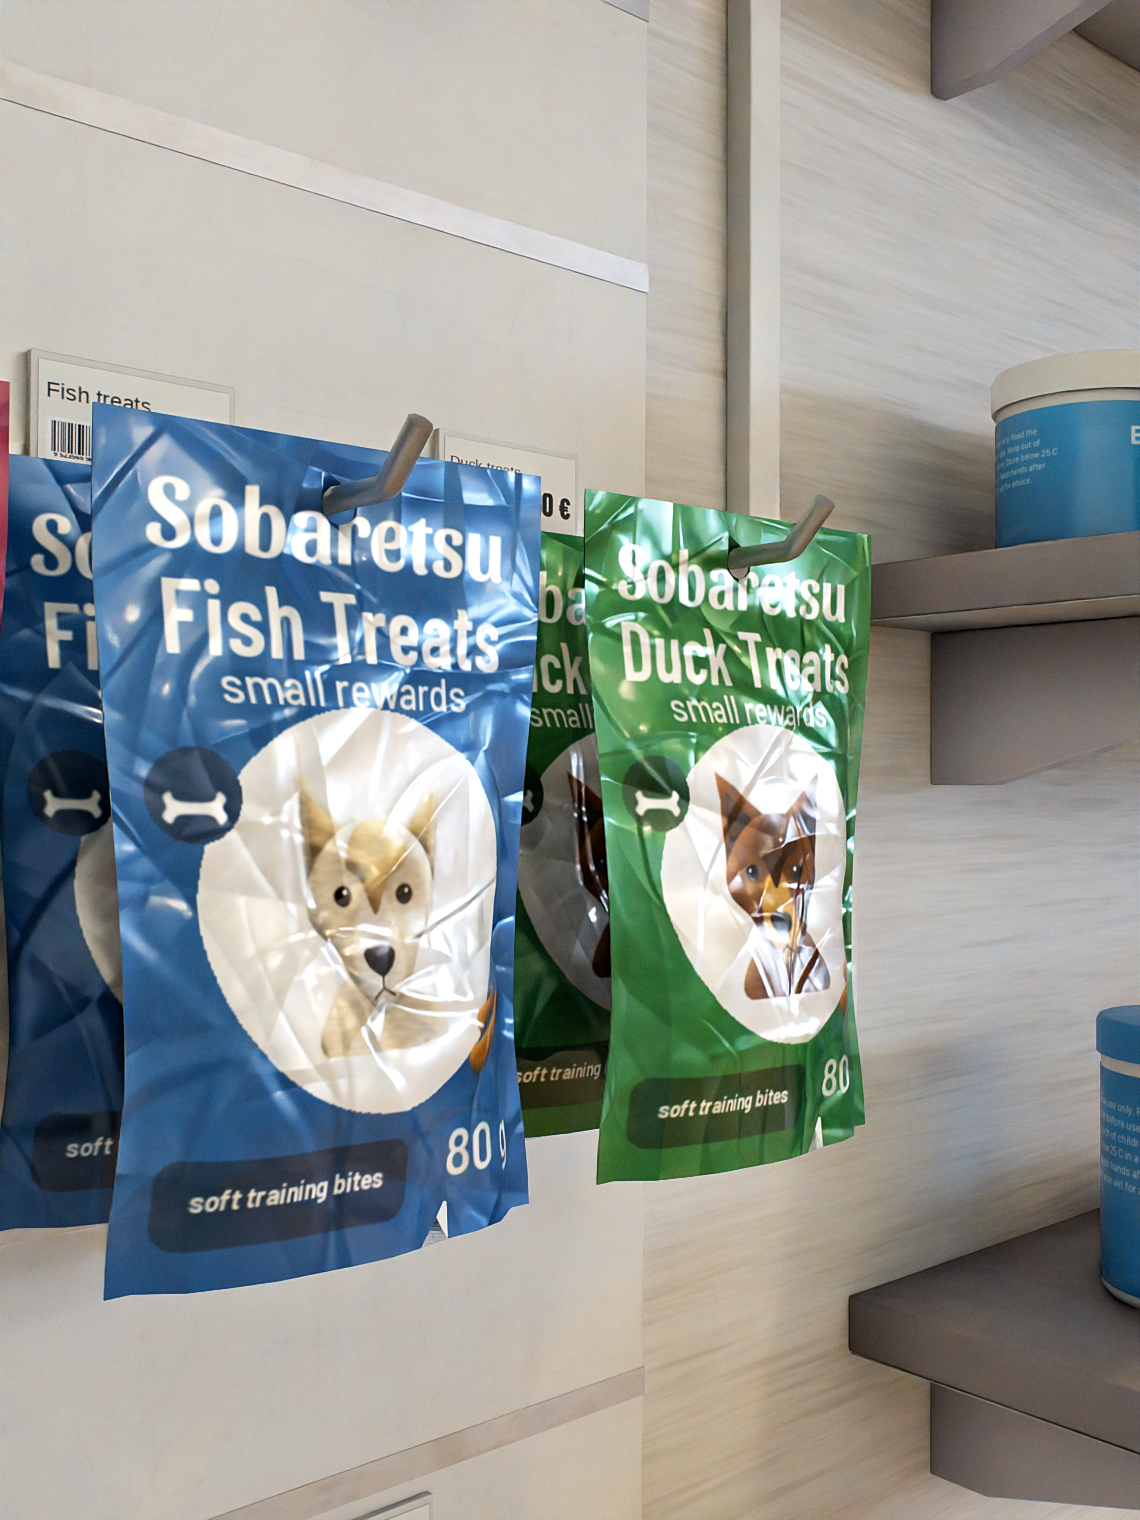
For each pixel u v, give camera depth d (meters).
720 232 0.609
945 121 0.713
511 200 0.514
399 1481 0.478
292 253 0.457
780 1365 0.627
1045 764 0.655
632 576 0.405
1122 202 0.821
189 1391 0.431
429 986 0.339
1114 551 0.568
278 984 0.315
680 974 0.396
